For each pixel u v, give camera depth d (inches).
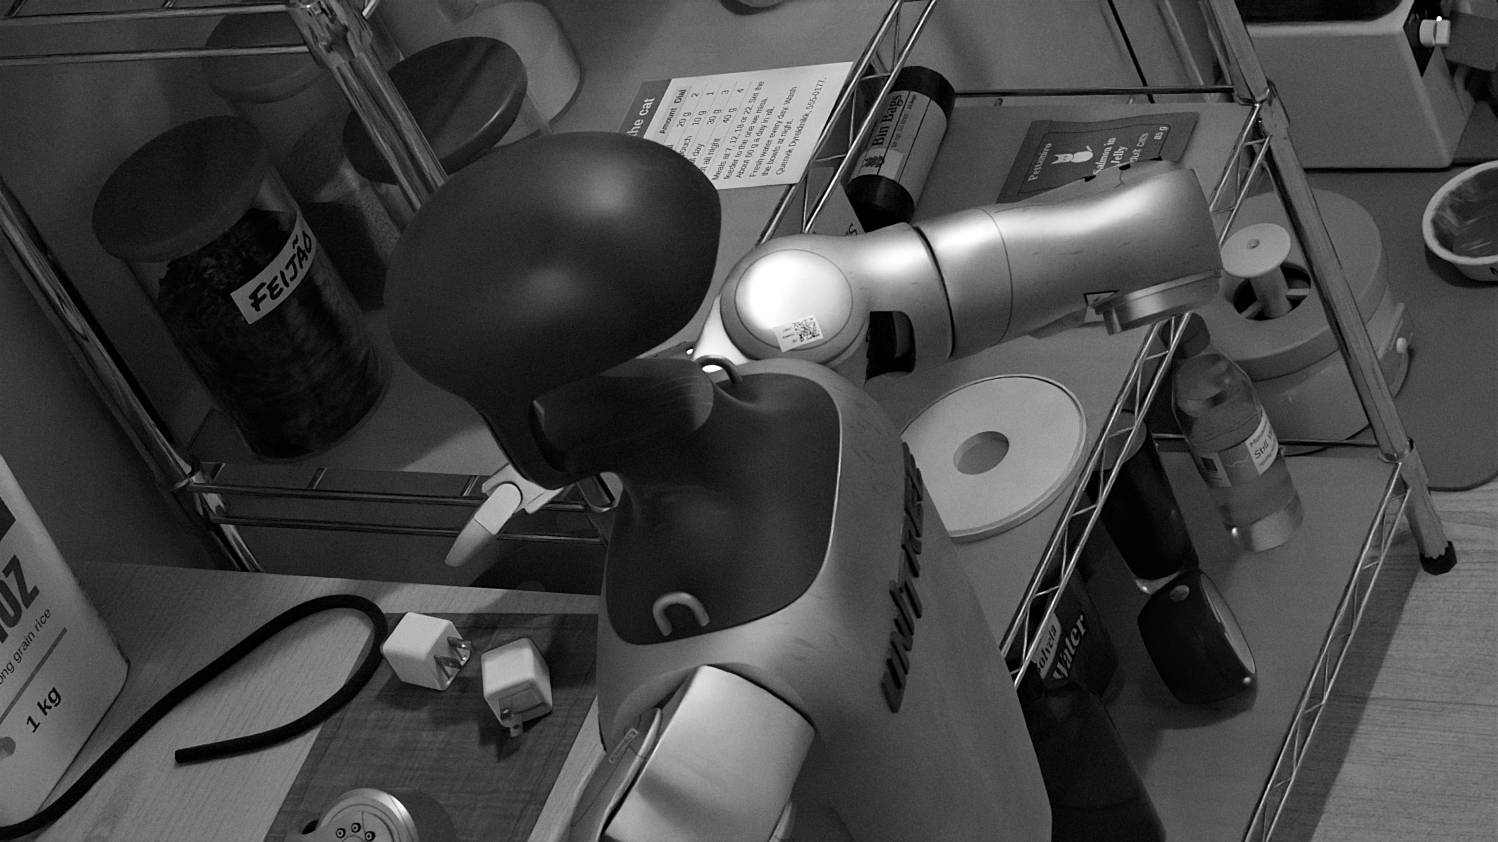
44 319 87.77
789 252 69.77
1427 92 131.36
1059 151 109.83
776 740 62.77
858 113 116.65
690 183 61.61
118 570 87.02
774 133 90.09
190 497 89.82
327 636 82.32
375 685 80.48
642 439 63.81
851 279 69.57
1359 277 124.02
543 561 94.60
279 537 94.91
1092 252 70.51
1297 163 110.18
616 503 82.74
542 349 60.79
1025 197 109.15
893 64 91.97
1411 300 129.78
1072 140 109.96
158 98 90.75
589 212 60.40
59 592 81.69
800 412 66.02
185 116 91.57
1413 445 117.40
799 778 64.29
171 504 90.04
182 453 89.53
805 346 68.78
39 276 85.59
